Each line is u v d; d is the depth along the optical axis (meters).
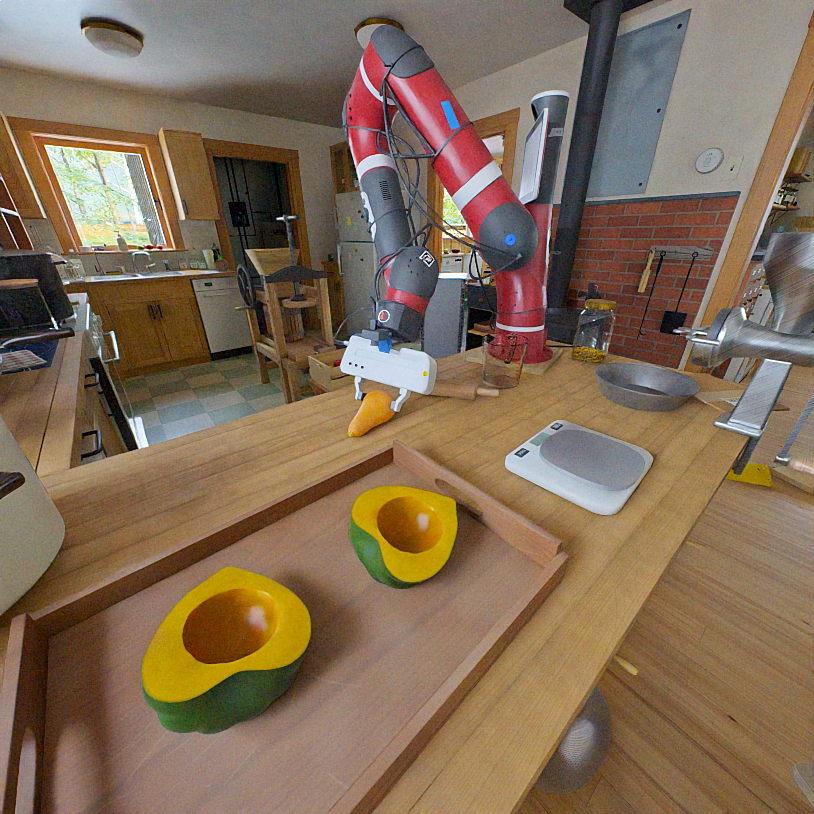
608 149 2.410
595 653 0.319
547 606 0.359
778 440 2.290
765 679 1.079
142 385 3.245
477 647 0.291
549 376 0.925
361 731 0.265
